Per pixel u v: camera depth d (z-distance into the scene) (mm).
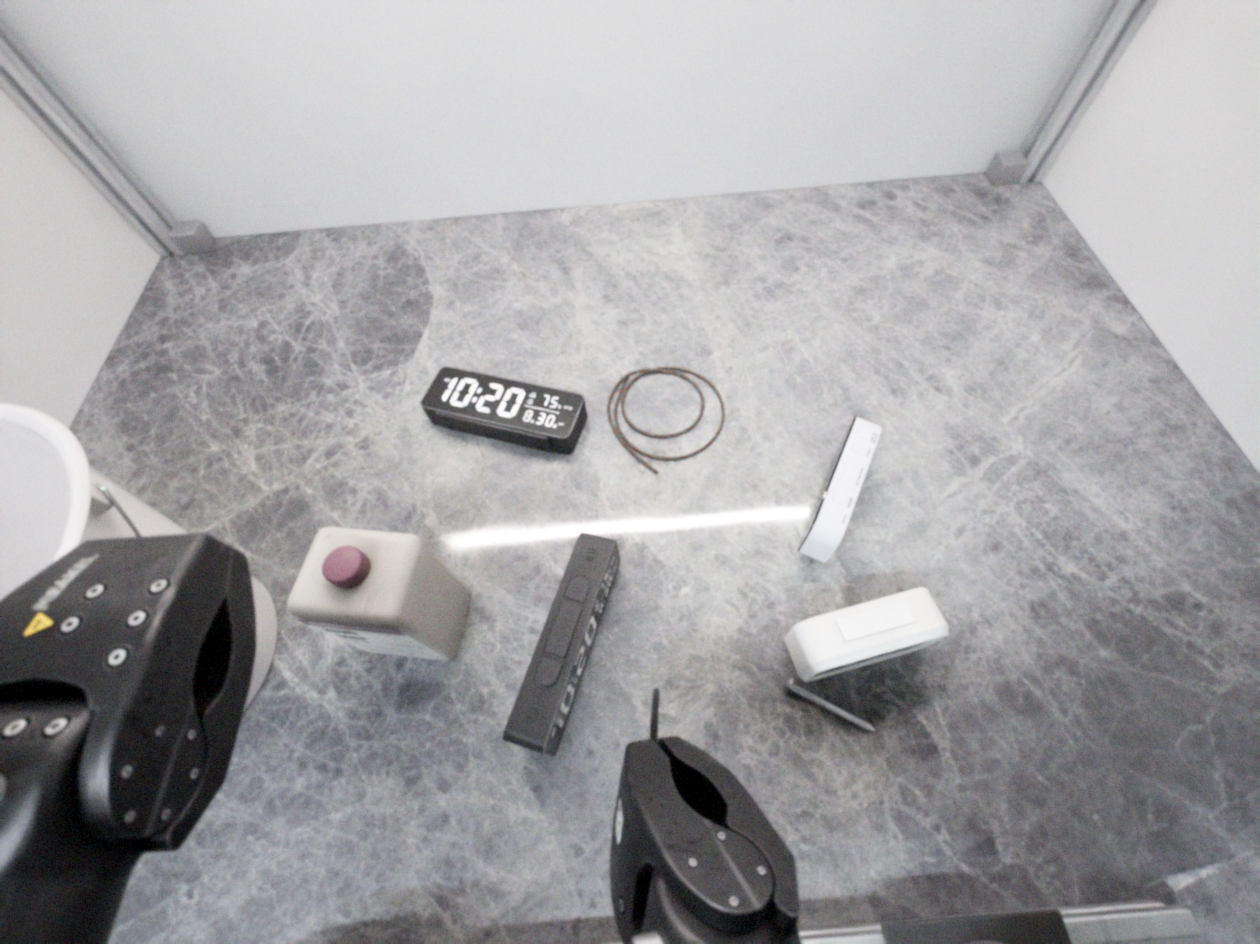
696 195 911
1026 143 867
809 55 745
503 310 801
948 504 617
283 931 452
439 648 512
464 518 634
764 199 902
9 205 676
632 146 834
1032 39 747
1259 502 602
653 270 829
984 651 537
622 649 553
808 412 687
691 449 668
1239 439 635
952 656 536
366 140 799
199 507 657
